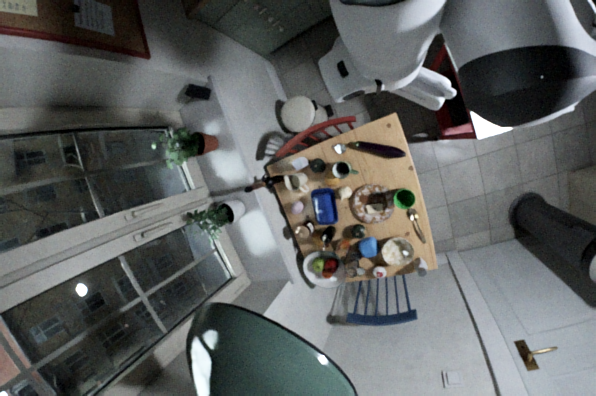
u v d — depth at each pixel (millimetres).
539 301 703
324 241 909
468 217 1339
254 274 1114
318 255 1075
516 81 89
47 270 388
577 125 822
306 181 971
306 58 1468
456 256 1362
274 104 1433
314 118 1268
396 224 881
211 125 931
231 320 222
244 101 1098
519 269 953
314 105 1232
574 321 512
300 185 904
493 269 1078
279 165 1028
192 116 964
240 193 978
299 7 1054
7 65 252
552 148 949
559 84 72
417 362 785
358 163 872
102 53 444
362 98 1411
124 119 697
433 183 1387
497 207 1227
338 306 1447
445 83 210
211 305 256
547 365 453
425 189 1423
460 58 122
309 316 1082
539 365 473
